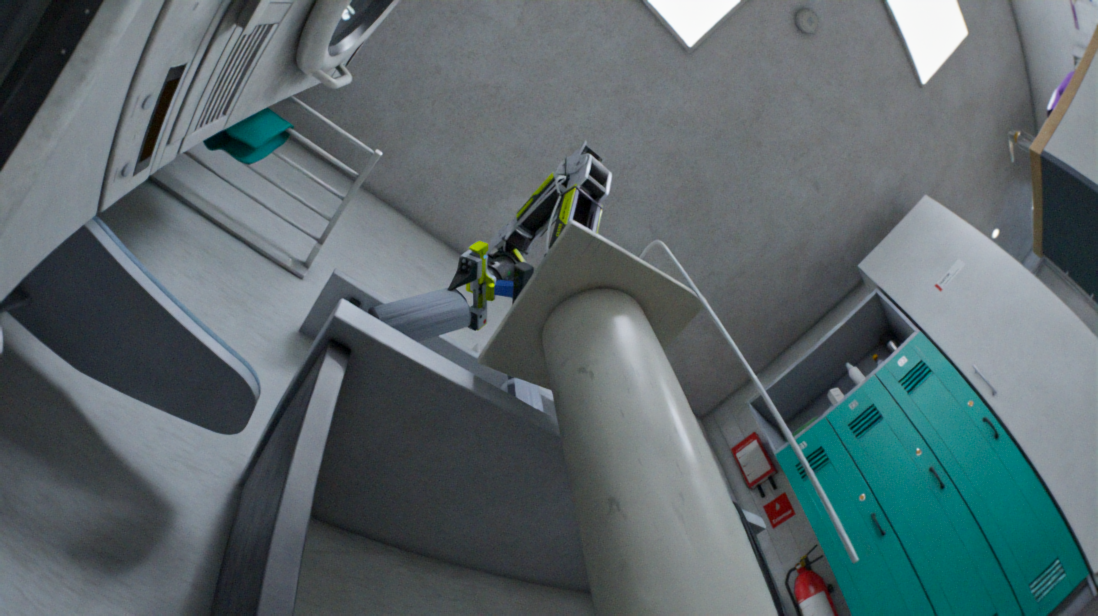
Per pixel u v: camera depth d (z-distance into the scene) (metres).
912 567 1.112
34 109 0.112
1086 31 0.646
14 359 0.371
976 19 1.280
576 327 0.500
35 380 0.397
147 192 0.813
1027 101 1.552
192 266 0.826
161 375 0.478
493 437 0.607
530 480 0.681
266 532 0.298
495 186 1.752
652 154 1.742
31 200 0.174
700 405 2.733
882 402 1.543
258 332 0.878
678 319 0.590
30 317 0.376
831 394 1.902
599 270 0.529
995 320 1.232
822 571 1.706
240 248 0.981
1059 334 0.935
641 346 0.462
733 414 2.639
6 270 0.167
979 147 1.784
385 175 1.658
